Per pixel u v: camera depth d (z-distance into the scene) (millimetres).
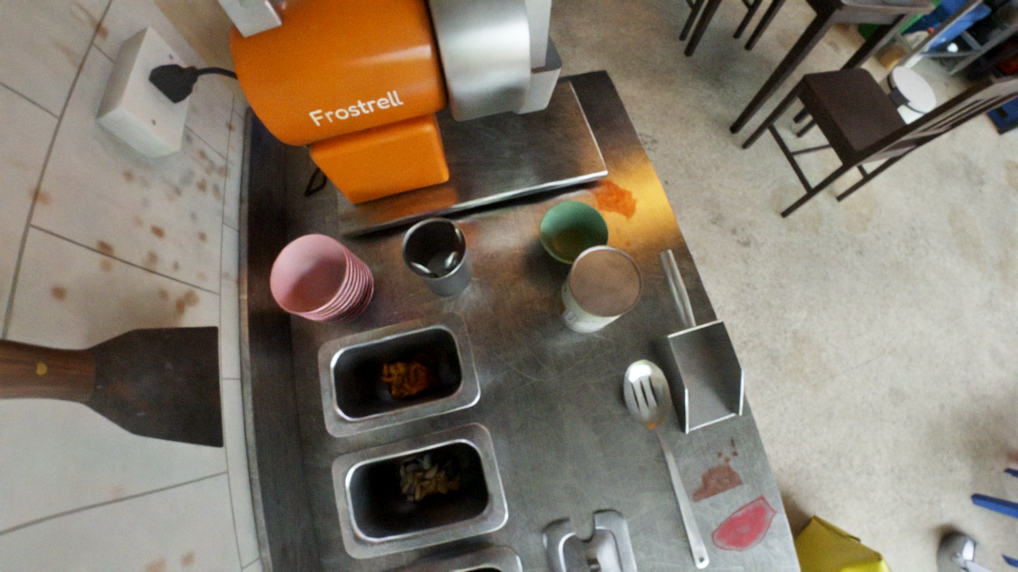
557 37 1812
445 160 478
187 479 260
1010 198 1517
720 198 1506
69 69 204
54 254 187
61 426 169
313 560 376
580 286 365
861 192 1516
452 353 451
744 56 1776
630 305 358
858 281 1383
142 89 253
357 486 340
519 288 484
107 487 188
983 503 1044
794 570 369
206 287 343
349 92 299
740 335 1327
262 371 390
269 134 517
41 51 184
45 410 162
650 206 518
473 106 338
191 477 265
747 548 381
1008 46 1616
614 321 468
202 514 263
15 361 112
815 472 1166
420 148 411
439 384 443
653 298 477
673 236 504
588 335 463
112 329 226
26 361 117
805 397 1249
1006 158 1604
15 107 167
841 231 1454
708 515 395
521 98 344
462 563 304
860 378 1261
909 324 1319
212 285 353
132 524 197
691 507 399
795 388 1260
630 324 467
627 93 1687
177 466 254
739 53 1783
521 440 427
